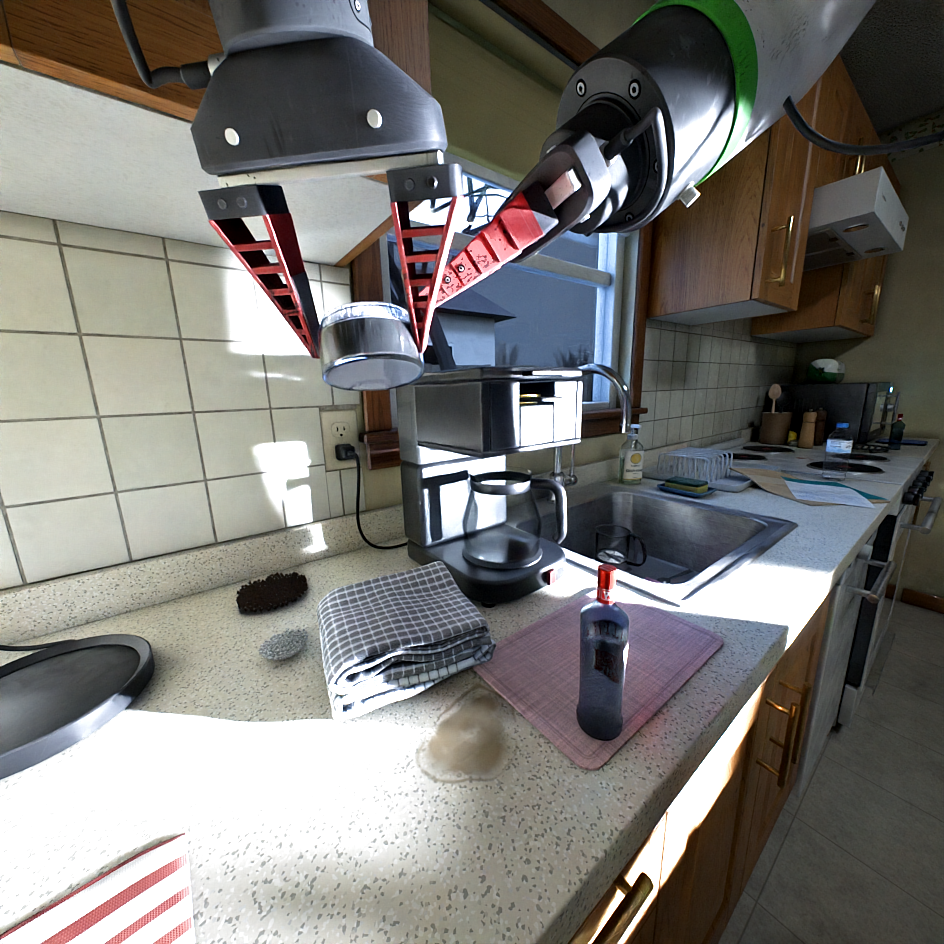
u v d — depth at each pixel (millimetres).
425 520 642
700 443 1684
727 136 234
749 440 2002
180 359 565
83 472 521
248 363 617
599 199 204
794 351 2274
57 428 500
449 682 408
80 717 349
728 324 1672
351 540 753
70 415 505
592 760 315
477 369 462
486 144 849
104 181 395
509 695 385
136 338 533
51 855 263
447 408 525
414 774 311
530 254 272
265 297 617
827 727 1170
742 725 594
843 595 951
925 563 2013
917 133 1834
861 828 1046
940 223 1819
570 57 918
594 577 624
